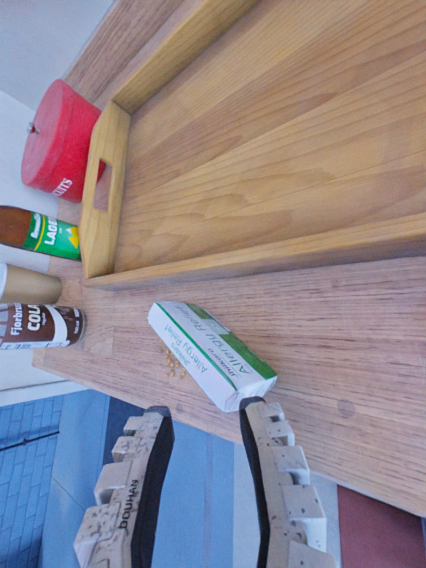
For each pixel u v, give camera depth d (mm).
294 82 215
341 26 197
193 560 1186
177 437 1375
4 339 313
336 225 173
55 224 362
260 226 211
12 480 1962
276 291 201
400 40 168
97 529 75
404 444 139
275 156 214
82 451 1938
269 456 92
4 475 1928
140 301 315
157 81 346
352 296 167
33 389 544
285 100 218
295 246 151
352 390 158
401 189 153
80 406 2076
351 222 167
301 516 73
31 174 427
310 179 191
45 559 1988
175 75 337
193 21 277
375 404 149
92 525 76
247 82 251
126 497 83
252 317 211
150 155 345
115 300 353
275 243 160
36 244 347
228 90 267
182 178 291
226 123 260
